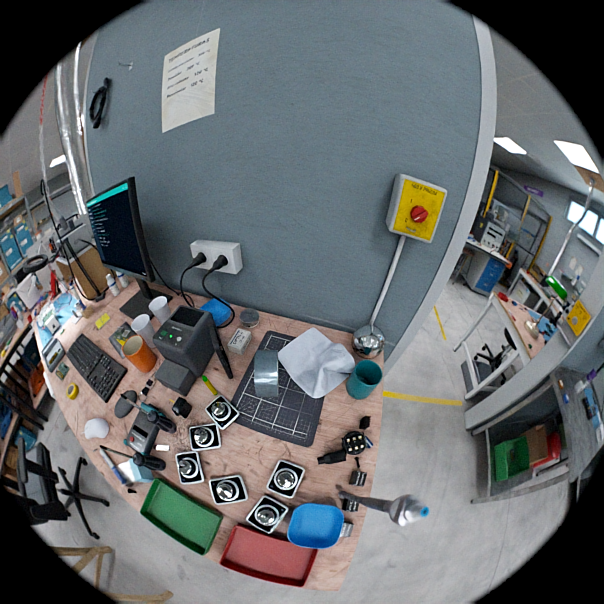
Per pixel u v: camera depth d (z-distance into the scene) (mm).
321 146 311
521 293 1968
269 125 298
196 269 657
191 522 194
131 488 207
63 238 427
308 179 369
